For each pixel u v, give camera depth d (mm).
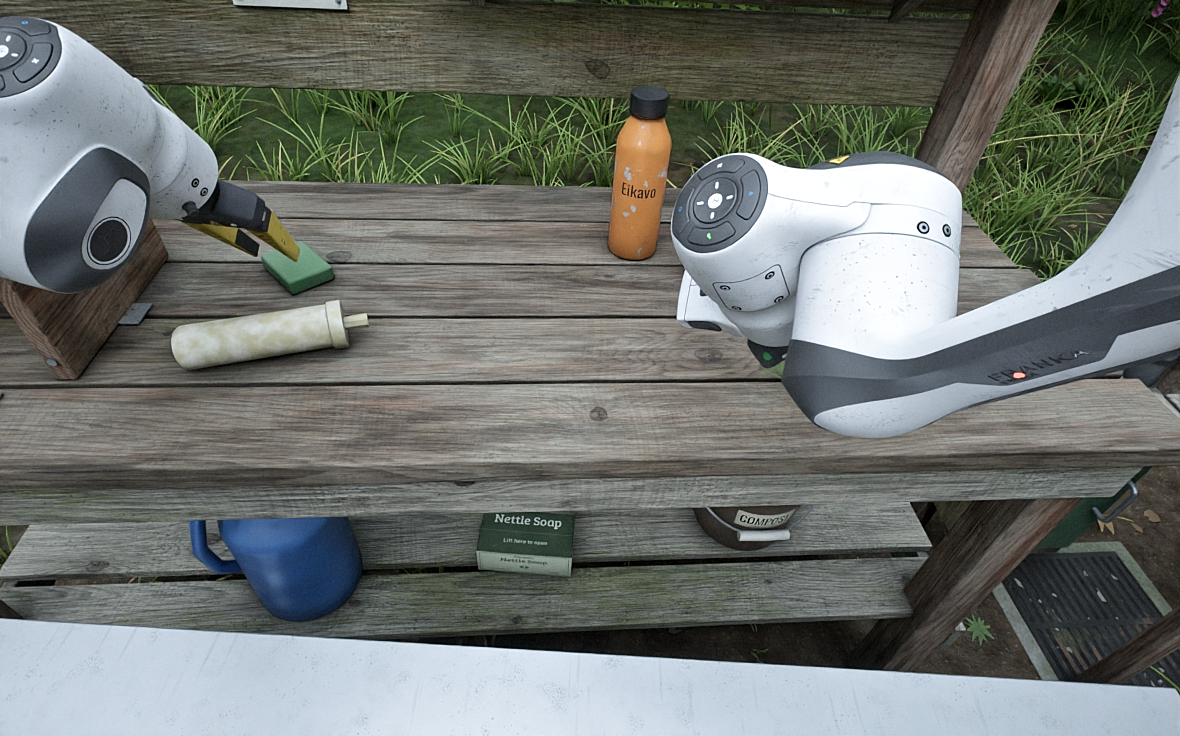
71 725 571
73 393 679
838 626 1368
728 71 961
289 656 625
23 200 426
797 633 1351
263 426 659
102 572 1058
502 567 1088
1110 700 636
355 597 1050
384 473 641
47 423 647
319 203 994
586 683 621
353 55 911
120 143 471
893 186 385
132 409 667
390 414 681
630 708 606
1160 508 1649
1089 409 744
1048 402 749
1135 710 630
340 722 584
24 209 427
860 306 373
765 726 601
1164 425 731
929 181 385
